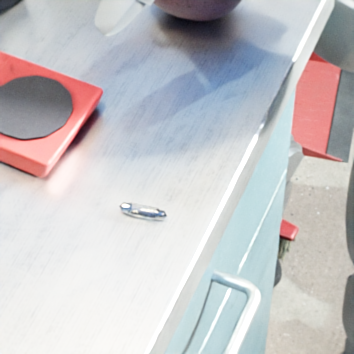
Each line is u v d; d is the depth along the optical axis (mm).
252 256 947
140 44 789
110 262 667
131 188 704
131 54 783
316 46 1083
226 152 722
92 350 627
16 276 661
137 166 716
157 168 714
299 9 812
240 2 818
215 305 850
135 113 746
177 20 805
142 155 722
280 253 1726
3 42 793
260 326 1155
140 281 658
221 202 696
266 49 785
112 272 662
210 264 777
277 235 1053
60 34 798
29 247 675
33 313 644
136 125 739
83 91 731
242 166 716
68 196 700
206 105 750
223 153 722
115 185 706
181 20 805
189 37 793
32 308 646
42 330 636
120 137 732
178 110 747
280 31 797
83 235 680
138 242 676
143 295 651
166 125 738
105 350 627
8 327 637
